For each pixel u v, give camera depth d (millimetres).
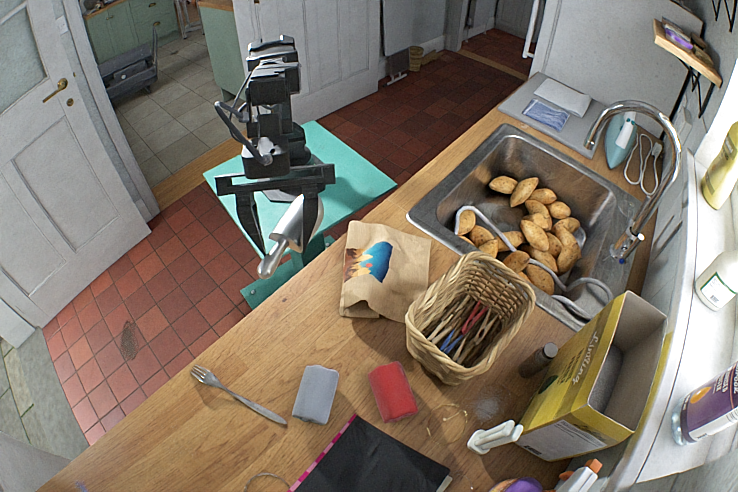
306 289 659
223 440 466
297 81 483
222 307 1593
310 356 573
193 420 482
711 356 298
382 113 2630
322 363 565
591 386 305
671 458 222
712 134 533
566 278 856
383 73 2982
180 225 1921
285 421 492
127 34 3423
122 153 1591
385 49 2620
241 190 431
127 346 1414
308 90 2358
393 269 659
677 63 833
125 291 1617
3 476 268
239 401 513
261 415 500
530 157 985
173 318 1538
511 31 4015
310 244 1226
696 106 679
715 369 282
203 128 2553
